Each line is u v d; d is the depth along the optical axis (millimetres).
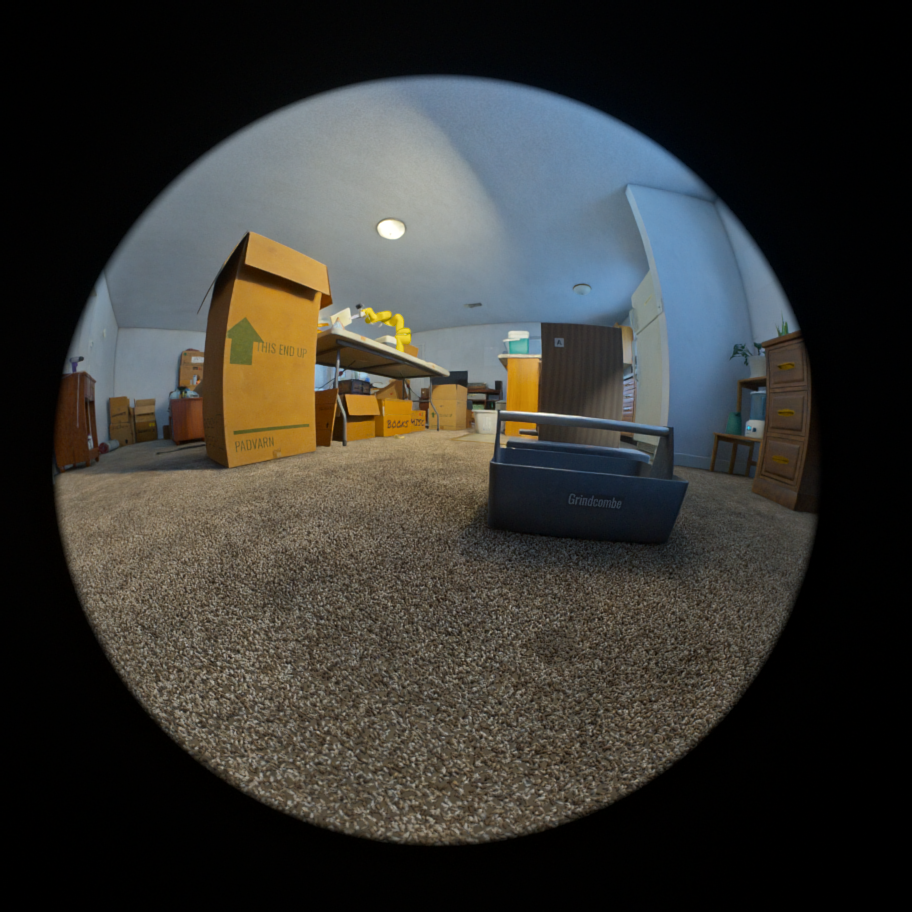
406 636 185
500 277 2727
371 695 120
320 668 138
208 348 791
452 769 63
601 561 286
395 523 439
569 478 341
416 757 74
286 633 161
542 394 669
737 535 237
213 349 733
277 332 857
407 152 764
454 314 4278
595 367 580
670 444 322
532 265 2290
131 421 1836
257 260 585
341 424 1614
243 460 816
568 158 620
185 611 131
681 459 1029
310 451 1179
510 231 1705
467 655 164
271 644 144
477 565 308
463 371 4913
